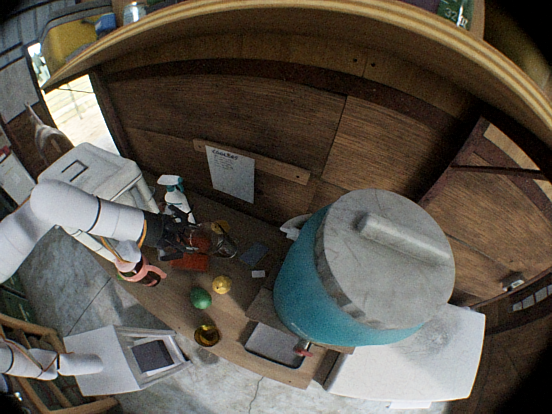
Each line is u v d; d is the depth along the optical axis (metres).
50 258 1.306
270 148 0.557
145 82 0.538
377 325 0.138
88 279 1.265
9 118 1.042
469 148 0.228
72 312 1.015
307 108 0.410
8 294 0.645
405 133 0.330
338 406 0.717
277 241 0.790
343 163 0.476
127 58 0.465
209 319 0.566
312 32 0.182
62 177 0.514
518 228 0.235
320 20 0.091
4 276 0.091
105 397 0.542
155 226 0.331
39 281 1.097
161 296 0.604
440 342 0.403
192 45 0.371
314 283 0.186
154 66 0.462
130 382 0.372
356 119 0.371
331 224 0.195
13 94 0.895
